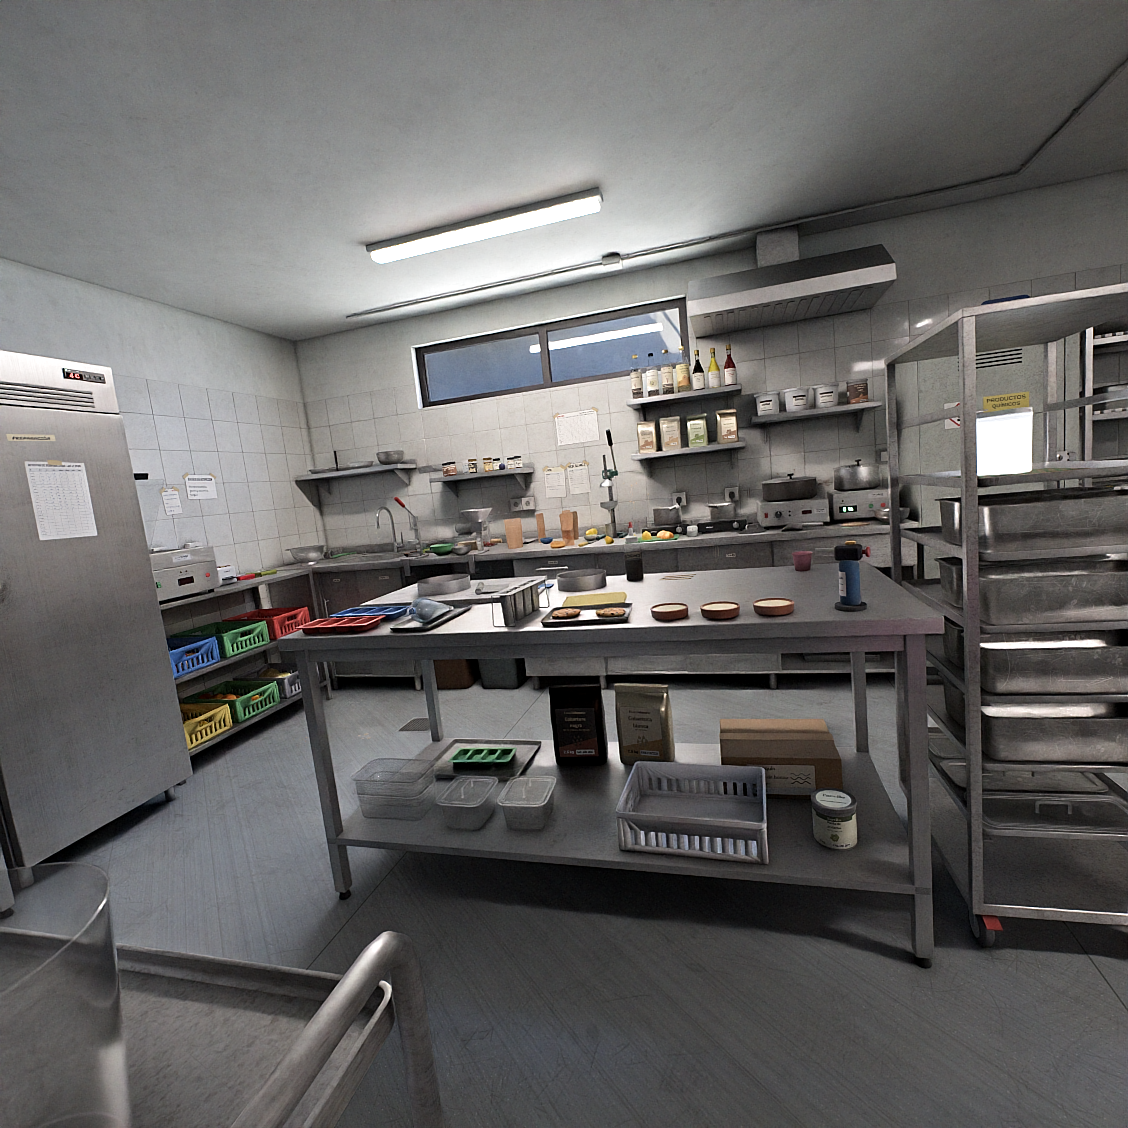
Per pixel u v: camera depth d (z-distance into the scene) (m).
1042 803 1.530
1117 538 1.293
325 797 1.876
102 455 2.461
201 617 3.629
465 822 1.901
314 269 3.250
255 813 2.553
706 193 2.843
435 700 2.543
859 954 1.508
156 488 3.401
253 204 2.510
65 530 2.307
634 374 3.742
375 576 3.899
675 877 1.868
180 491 3.547
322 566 3.972
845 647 1.392
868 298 3.250
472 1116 1.214
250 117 1.963
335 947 1.723
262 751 3.221
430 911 1.831
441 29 1.679
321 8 1.567
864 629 1.335
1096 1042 1.230
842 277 3.006
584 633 1.520
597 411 4.011
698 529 3.513
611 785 2.035
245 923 1.865
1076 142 2.726
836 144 2.522
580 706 2.167
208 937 1.820
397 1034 1.419
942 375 3.029
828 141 2.491
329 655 1.802
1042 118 2.488
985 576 1.489
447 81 1.892
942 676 1.689
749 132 2.362
